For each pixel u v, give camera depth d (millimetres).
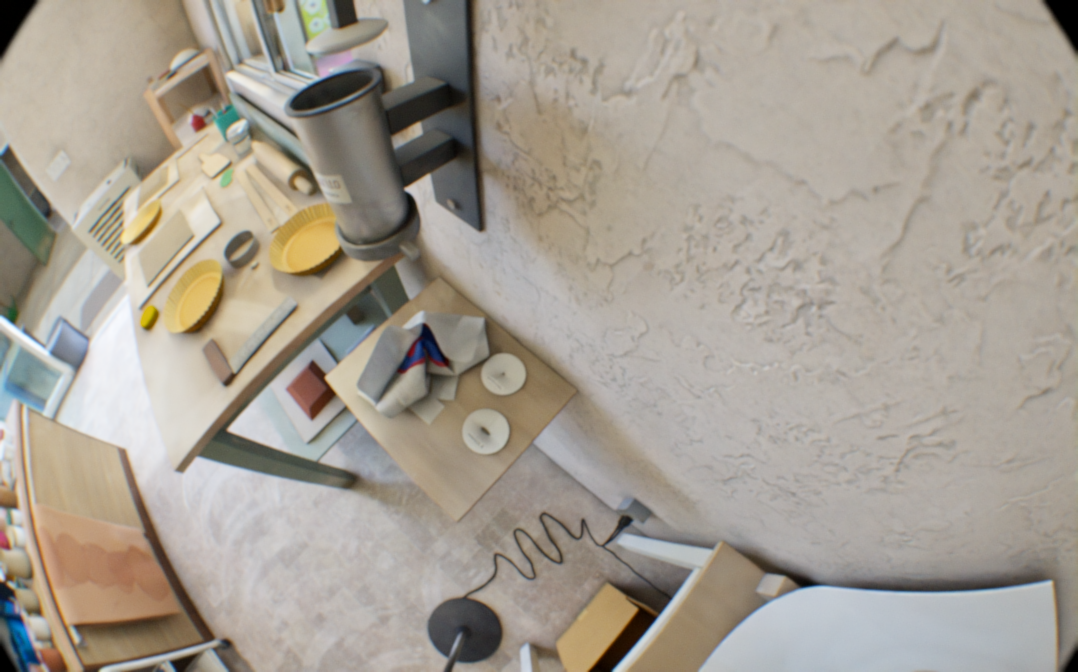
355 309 1207
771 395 314
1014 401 100
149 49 664
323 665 909
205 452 526
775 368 288
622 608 894
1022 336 83
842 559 393
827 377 247
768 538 536
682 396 433
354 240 348
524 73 242
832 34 92
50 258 1612
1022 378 90
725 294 277
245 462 657
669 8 139
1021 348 86
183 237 640
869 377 211
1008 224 69
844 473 294
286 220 645
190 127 996
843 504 323
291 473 855
